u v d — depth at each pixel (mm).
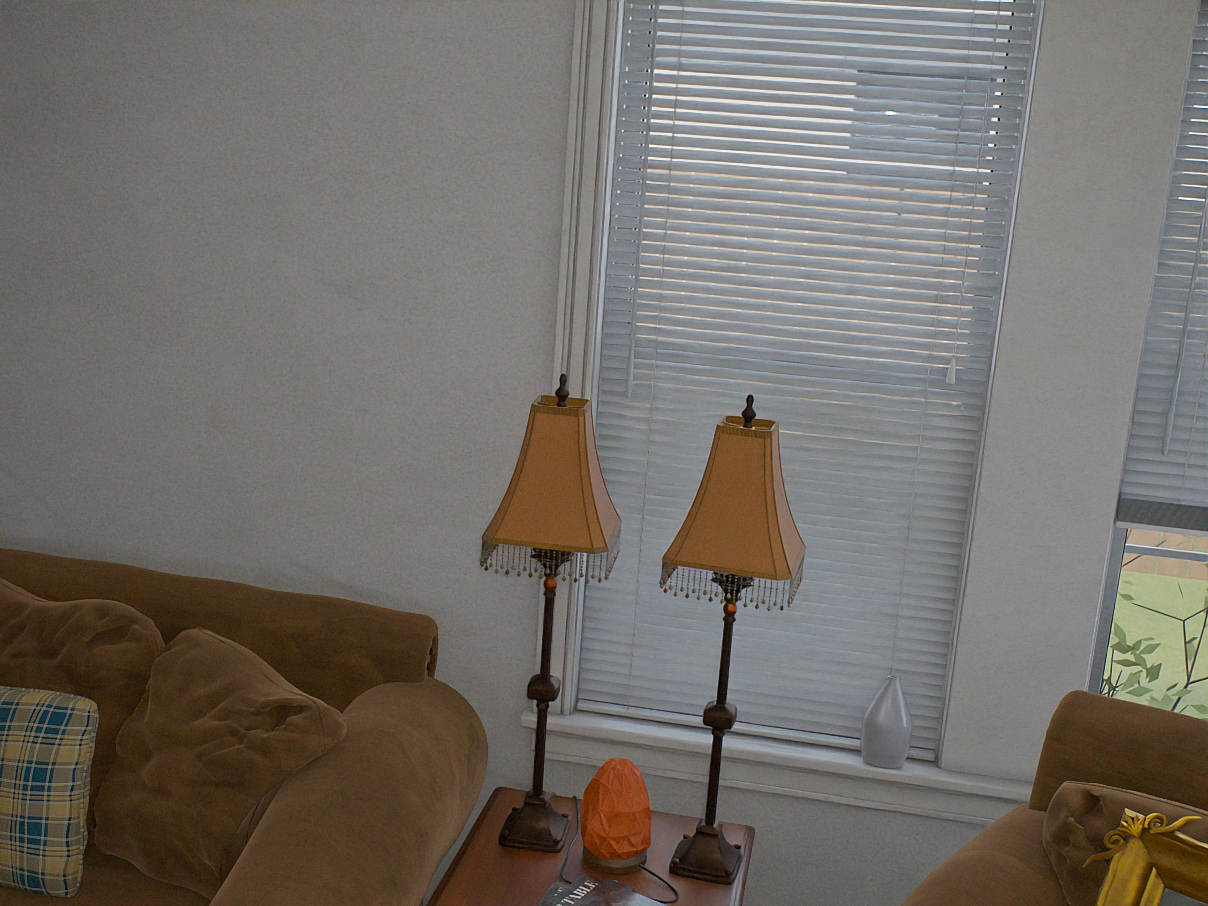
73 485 2841
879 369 2497
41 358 2791
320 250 2628
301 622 2618
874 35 2385
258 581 2810
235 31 2565
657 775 2738
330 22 2527
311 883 2058
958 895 2028
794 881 2733
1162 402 2427
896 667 2614
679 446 2608
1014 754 2580
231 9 2557
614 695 2746
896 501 2560
